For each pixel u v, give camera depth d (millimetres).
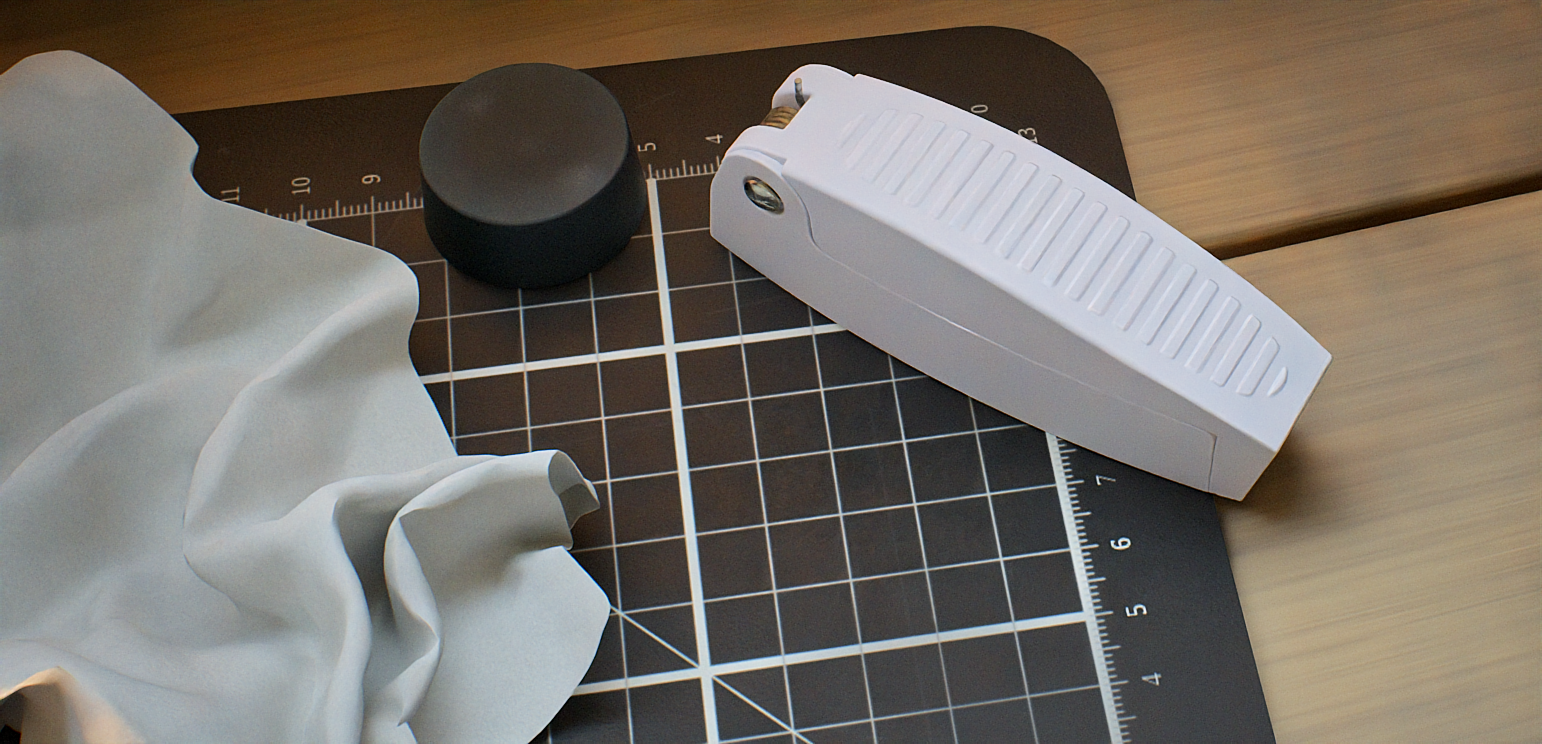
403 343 346
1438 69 395
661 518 337
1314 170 382
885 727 319
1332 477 348
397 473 338
